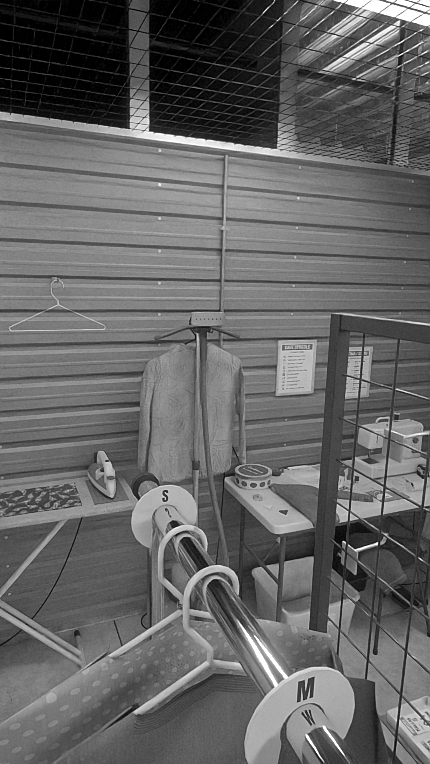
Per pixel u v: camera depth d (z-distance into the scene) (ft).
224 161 7.986
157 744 1.664
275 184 8.444
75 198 7.303
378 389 10.215
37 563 8.197
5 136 6.829
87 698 1.863
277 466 9.566
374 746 2.113
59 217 7.271
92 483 7.590
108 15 10.403
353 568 2.762
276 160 8.403
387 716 3.480
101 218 7.520
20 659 7.881
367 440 9.097
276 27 8.361
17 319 7.347
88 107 15.369
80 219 7.385
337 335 2.688
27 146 6.943
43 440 7.853
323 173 8.789
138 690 1.946
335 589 9.002
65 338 7.633
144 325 8.057
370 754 2.109
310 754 1.059
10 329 7.311
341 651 8.220
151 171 7.639
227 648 2.064
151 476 2.443
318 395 9.648
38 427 7.731
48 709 1.818
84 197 7.347
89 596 8.601
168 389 7.324
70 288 7.521
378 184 9.218
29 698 7.162
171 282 8.153
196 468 7.682
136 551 8.778
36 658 7.910
